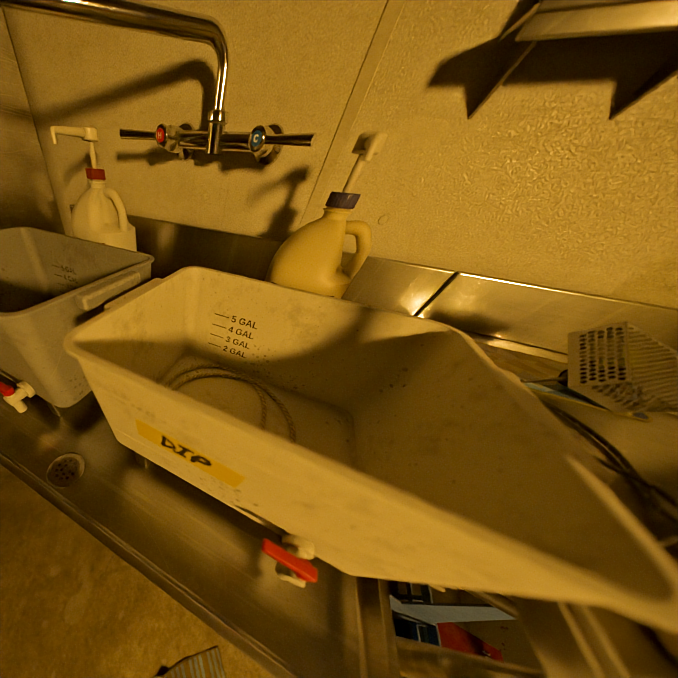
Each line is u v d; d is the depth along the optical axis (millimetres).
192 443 235
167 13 307
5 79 519
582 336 294
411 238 417
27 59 531
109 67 469
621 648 139
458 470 227
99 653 676
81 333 249
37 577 790
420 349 342
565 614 159
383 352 372
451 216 380
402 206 398
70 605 745
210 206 541
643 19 209
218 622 253
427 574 182
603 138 285
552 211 333
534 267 372
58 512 940
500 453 201
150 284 362
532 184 327
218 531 350
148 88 461
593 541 138
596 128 283
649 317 342
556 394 316
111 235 528
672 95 254
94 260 552
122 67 460
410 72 318
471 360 267
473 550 137
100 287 340
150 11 301
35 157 627
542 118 295
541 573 115
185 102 448
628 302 343
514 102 297
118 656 674
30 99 583
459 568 155
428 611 499
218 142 414
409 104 334
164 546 332
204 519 361
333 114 372
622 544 129
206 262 617
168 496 383
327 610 293
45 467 406
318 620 286
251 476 219
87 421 484
